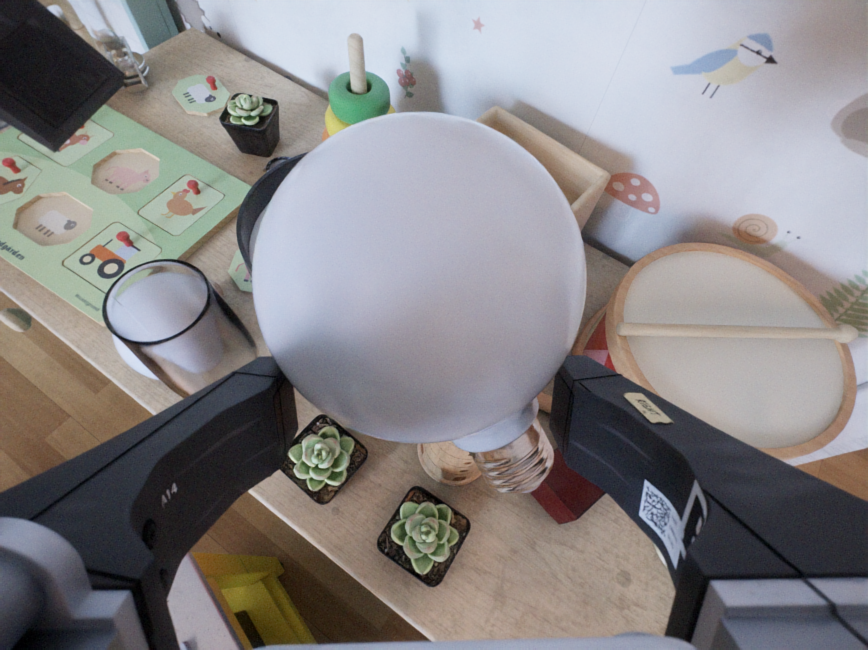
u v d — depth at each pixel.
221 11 0.655
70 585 0.059
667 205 0.475
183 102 0.607
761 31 0.331
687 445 0.094
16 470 0.993
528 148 0.467
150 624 0.066
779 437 0.345
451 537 0.348
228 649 0.497
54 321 0.456
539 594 0.378
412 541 0.339
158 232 0.503
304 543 0.970
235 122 0.532
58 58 0.107
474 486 0.414
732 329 0.368
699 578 0.066
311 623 0.906
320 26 0.568
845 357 0.377
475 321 0.095
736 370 0.368
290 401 0.135
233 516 0.984
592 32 0.396
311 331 0.100
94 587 0.063
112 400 1.078
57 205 0.516
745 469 0.087
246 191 0.539
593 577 0.387
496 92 0.494
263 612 0.784
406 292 0.092
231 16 0.650
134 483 0.082
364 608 0.925
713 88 0.375
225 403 0.109
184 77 0.637
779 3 0.315
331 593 0.932
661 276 0.407
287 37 0.616
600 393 0.115
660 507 0.099
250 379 0.121
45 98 0.107
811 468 1.132
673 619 0.073
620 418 0.109
